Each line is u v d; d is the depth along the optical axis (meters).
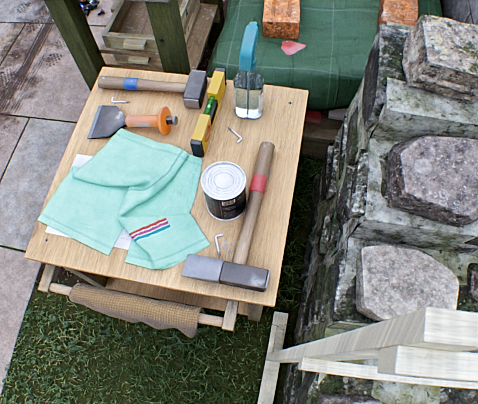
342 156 1.057
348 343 0.390
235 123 1.005
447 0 1.519
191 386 1.233
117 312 0.884
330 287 0.864
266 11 1.201
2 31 1.895
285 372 1.246
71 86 1.723
